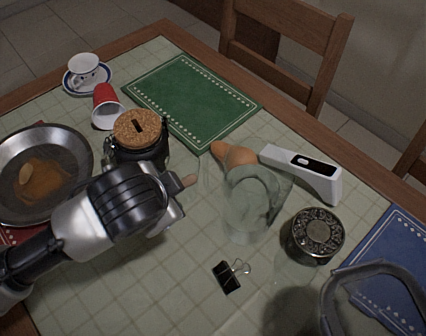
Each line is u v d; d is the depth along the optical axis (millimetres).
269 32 2070
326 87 1009
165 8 2643
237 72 1000
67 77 959
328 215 637
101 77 970
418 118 1590
